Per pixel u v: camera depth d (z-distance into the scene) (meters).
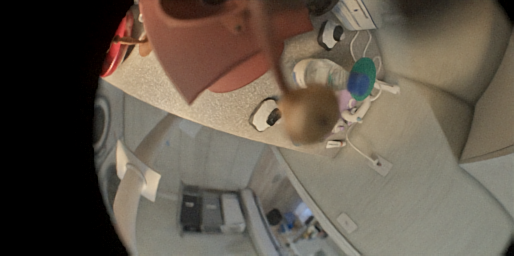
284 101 0.080
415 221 0.299
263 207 1.923
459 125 0.277
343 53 0.340
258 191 1.641
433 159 0.338
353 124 0.582
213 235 0.707
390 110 0.523
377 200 0.442
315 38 0.261
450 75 0.252
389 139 0.493
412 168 0.390
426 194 0.314
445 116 0.332
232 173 1.215
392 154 0.466
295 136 0.064
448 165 0.284
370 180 0.495
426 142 0.376
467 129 0.244
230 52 0.088
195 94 0.083
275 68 0.065
